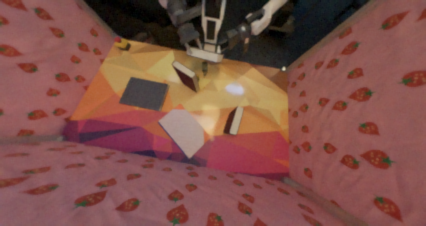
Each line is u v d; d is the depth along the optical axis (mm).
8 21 403
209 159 613
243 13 1992
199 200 314
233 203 329
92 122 633
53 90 546
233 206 315
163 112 674
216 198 338
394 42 323
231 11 1988
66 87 591
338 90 447
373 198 307
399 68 305
